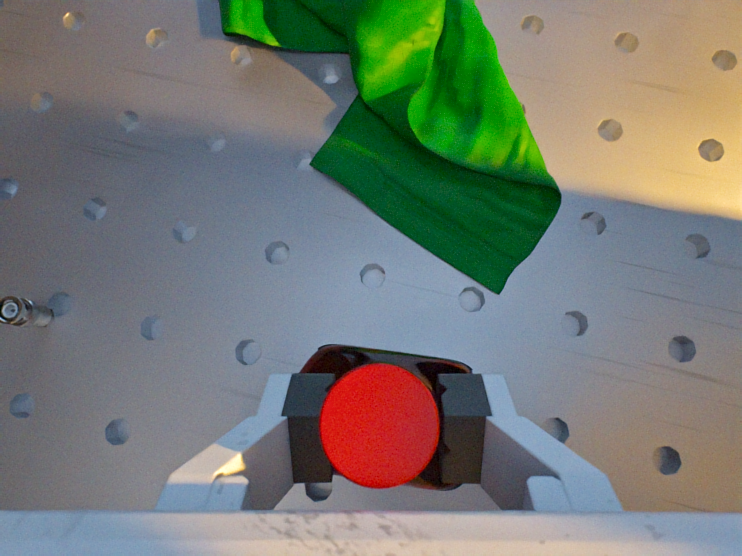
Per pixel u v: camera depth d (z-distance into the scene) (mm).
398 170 284
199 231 288
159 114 303
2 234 293
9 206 296
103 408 271
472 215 280
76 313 282
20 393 275
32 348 279
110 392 273
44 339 280
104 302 282
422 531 75
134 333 278
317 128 296
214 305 279
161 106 304
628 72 294
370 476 90
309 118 298
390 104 280
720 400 258
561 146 287
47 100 317
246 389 270
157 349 276
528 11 305
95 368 275
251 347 286
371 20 267
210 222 288
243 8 300
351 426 92
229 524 77
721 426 255
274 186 291
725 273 270
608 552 71
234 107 301
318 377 123
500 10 306
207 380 271
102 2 319
